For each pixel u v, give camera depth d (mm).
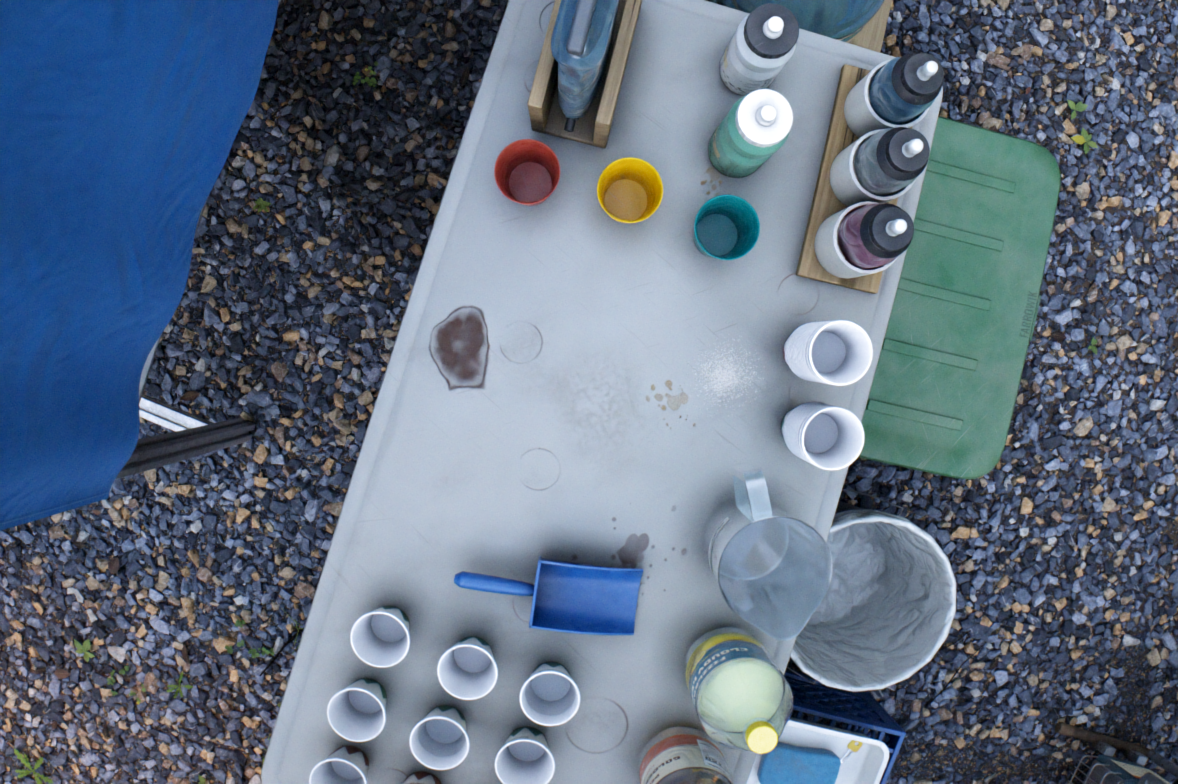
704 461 1370
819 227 1441
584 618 1292
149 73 1129
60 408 1104
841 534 2008
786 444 1301
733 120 1291
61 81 949
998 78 2287
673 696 1278
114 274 1156
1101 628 1956
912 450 1777
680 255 1447
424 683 1275
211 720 1867
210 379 2078
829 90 1515
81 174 1045
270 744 1241
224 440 1874
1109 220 2211
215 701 1884
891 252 1241
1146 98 2293
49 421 1073
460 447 1368
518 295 1427
